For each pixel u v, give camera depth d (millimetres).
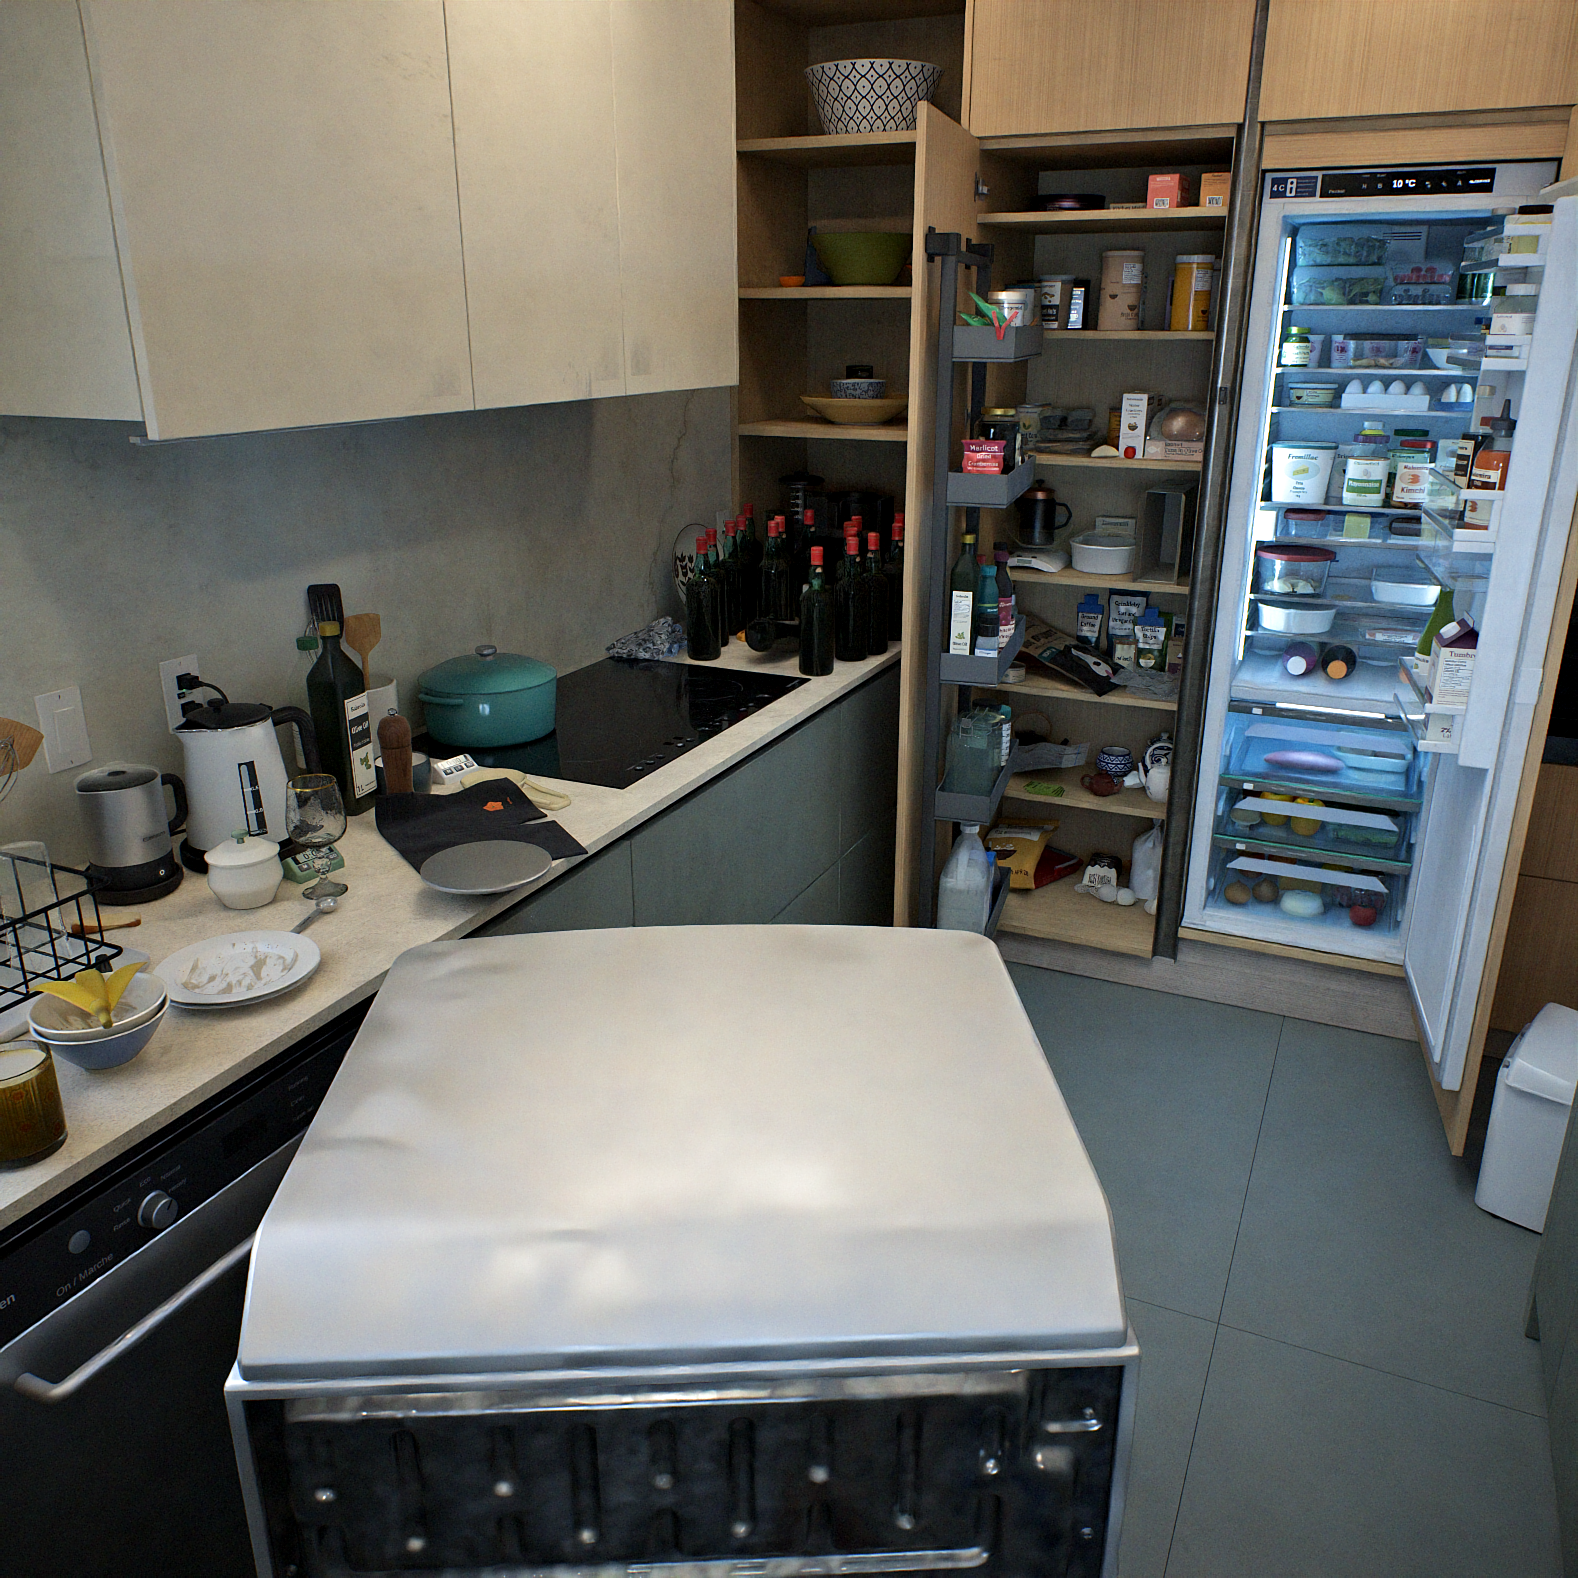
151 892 1813
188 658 2068
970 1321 1077
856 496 3682
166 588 2019
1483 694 2421
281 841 1949
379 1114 1248
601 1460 1106
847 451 3964
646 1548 1141
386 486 2423
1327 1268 2475
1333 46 2655
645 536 3279
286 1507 1125
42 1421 1283
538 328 2187
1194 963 3427
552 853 1978
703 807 2391
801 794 2801
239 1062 1435
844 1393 1100
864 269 3405
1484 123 2608
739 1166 1172
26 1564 1289
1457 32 2565
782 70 3535
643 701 2763
